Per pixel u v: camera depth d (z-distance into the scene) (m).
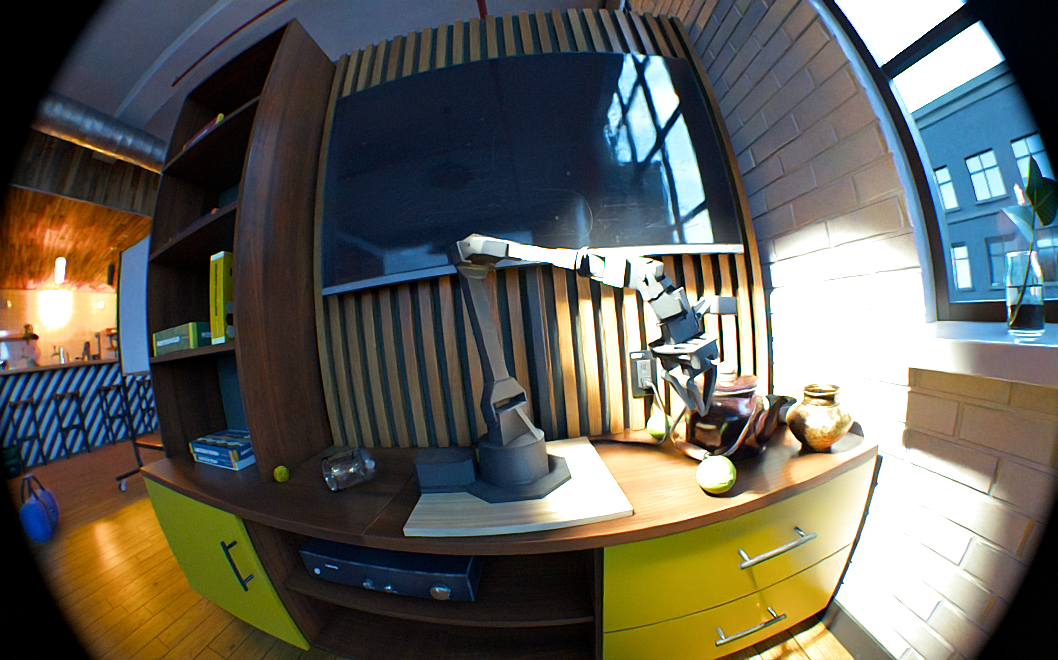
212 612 0.461
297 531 0.414
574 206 0.715
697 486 0.473
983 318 0.173
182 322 0.707
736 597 0.401
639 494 0.489
